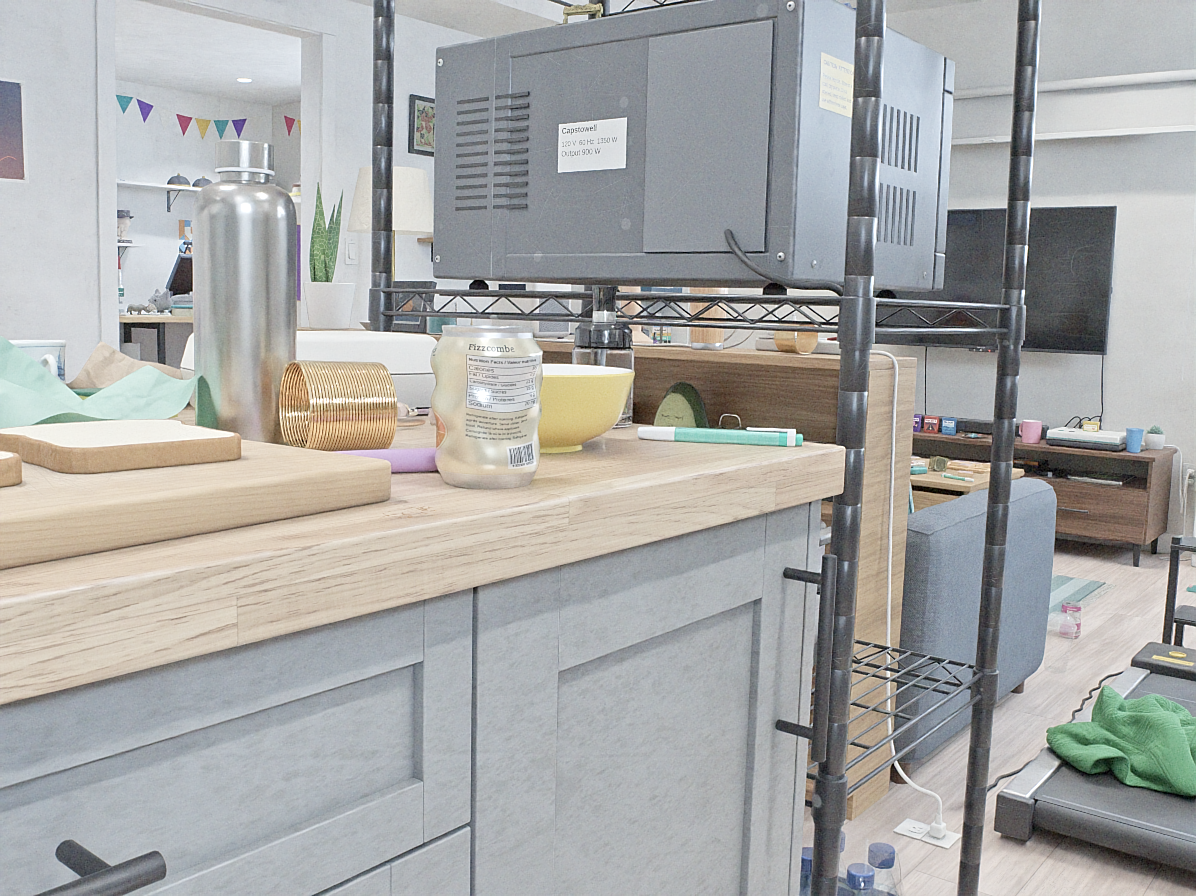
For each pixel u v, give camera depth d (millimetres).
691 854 846
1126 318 4908
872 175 948
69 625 419
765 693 895
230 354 779
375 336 1043
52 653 415
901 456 2247
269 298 785
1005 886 1988
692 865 849
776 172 1025
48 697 436
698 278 1088
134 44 6529
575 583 691
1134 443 4581
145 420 667
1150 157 4790
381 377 775
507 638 646
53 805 449
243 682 507
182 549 487
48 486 508
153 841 487
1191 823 2043
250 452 636
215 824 511
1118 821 2050
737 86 1042
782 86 1014
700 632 825
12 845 437
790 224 1021
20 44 3652
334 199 4708
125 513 482
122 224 7625
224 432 619
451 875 628
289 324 803
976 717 1340
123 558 467
